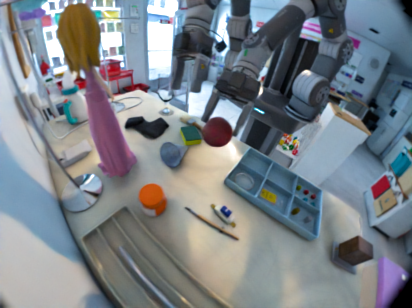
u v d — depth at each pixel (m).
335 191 1.379
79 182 0.298
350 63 1.933
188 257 0.226
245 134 0.922
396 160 0.879
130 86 2.543
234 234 0.266
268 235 0.266
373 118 2.712
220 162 0.422
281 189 0.342
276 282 0.193
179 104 2.125
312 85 0.351
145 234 0.246
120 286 0.170
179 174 0.372
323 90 0.345
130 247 0.223
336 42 0.267
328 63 0.317
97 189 0.298
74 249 0.186
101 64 1.569
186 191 0.336
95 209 0.267
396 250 0.647
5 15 0.167
